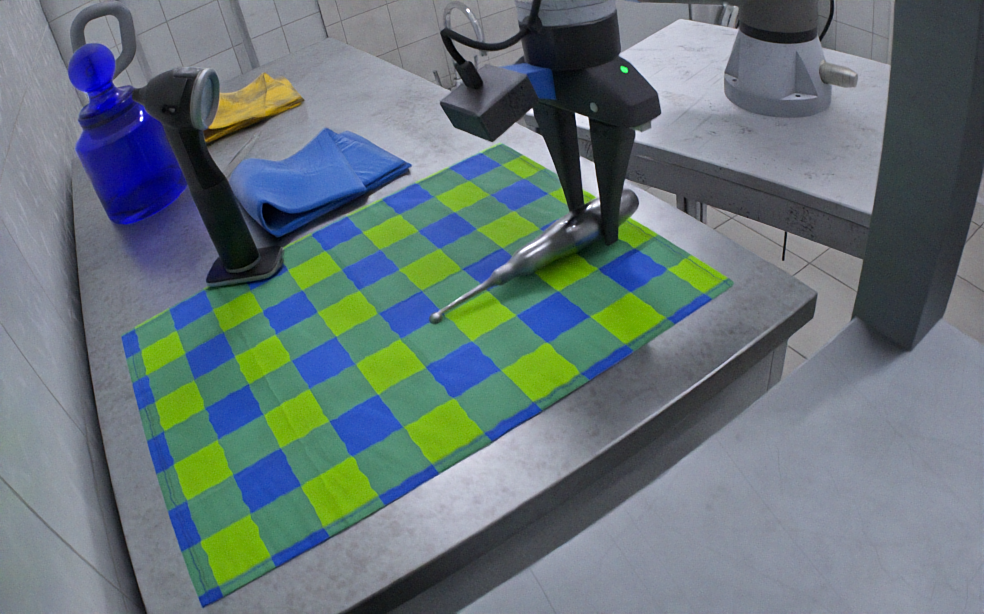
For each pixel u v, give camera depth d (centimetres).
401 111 76.7
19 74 77.9
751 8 63.4
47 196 69.9
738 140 65.3
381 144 71.1
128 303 57.9
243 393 46.2
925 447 22.4
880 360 26.1
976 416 22.7
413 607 36.8
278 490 39.4
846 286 168.0
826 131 64.3
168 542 37.5
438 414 41.9
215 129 81.6
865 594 18.9
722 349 41.7
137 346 52.6
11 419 32.3
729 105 71.2
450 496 37.3
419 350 46.4
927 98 19.8
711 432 45.7
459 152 66.5
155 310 56.2
